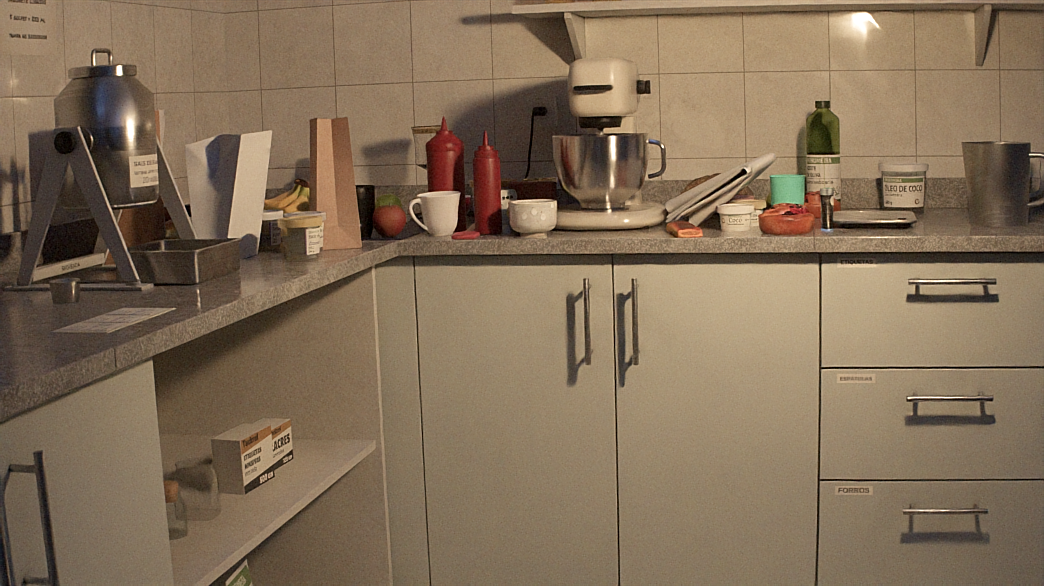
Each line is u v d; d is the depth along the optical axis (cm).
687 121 315.6
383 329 273.3
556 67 319.7
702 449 264.3
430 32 324.2
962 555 257.3
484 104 324.4
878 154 308.1
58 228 253.8
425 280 270.0
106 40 275.0
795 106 310.2
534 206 263.2
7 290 209.9
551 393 268.5
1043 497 252.5
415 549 279.3
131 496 164.9
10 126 239.8
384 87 328.5
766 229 256.9
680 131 316.3
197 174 235.5
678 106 315.5
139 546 166.6
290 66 332.3
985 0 277.3
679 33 312.9
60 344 158.2
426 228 273.2
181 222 230.7
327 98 331.7
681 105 315.3
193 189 235.6
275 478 244.5
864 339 254.9
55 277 226.0
